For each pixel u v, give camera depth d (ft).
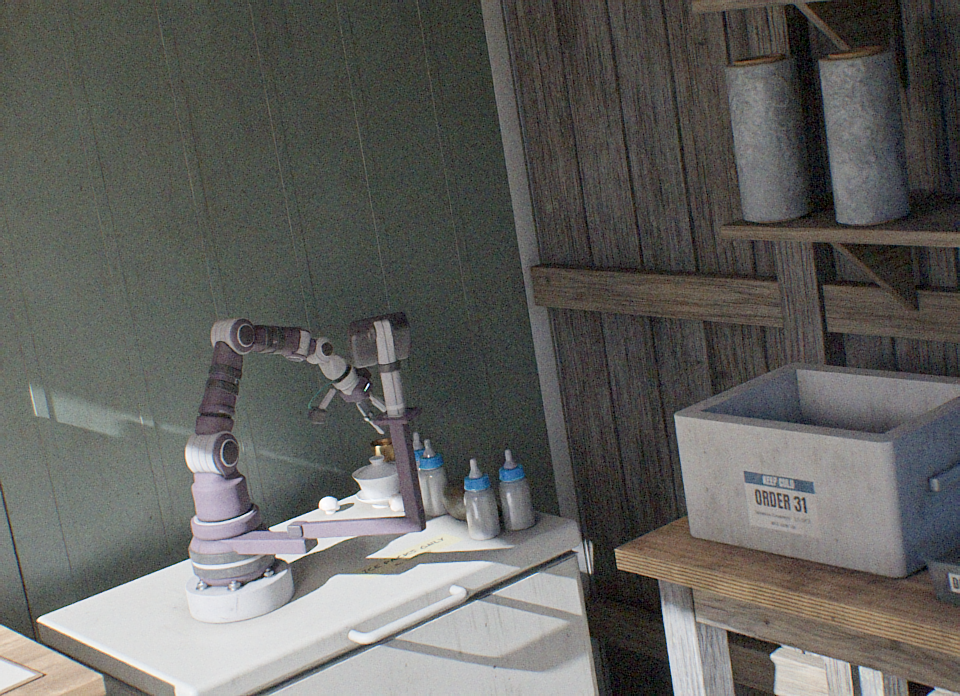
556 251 11.757
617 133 10.981
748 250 10.369
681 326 10.993
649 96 10.672
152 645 8.695
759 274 10.349
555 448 12.121
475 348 11.589
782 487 8.181
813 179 9.696
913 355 9.603
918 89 9.108
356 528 8.573
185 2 10.038
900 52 9.135
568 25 11.070
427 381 11.363
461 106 11.363
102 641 8.865
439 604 8.772
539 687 9.445
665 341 11.146
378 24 10.899
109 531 9.994
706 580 8.318
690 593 8.712
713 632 8.839
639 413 11.530
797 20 9.511
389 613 8.744
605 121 11.038
